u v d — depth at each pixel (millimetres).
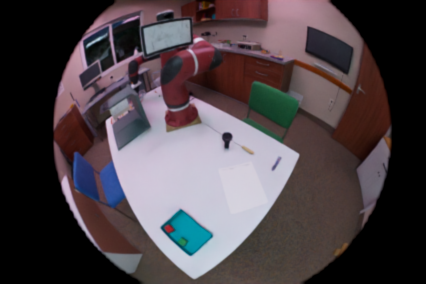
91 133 1589
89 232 222
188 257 256
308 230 727
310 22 886
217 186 466
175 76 470
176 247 281
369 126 839
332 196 913
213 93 2419
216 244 303
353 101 979
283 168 507
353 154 1256
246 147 578
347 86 1032
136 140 633
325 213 798
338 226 605
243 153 573
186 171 511
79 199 439
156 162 537
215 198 431
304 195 1018
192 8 1618
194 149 593
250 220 365
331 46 881
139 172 492
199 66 493
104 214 736
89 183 428
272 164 526
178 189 452
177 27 397
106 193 588
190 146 605
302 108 1898
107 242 318
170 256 247
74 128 976
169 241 295
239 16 1330
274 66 1335
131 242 620
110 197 573
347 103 1169
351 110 1066
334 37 743
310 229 727
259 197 425
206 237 321
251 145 604
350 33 481
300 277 314
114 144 607
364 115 879
